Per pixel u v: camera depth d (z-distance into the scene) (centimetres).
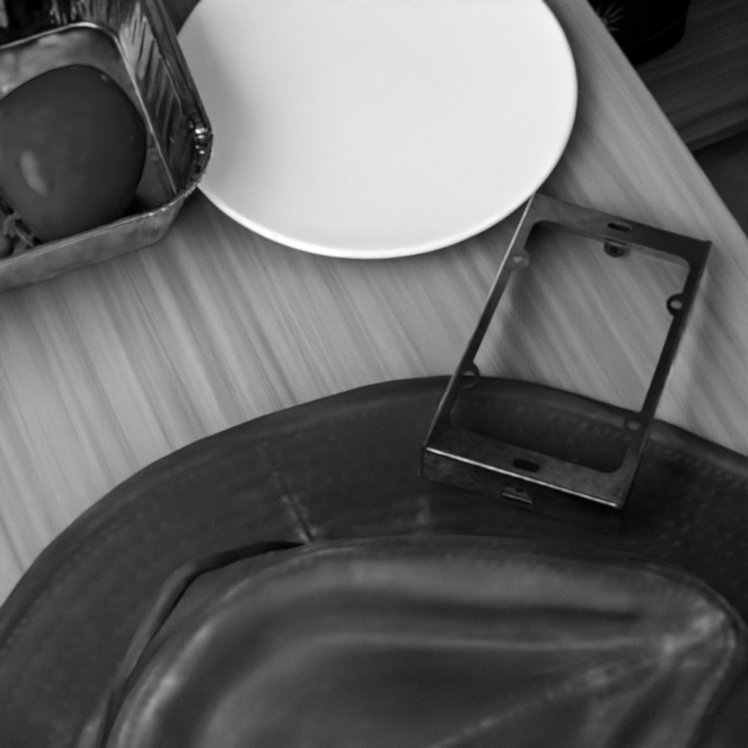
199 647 49.4
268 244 70.1
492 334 68.1
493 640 49.6
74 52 74.7
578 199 70.9
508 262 66.8
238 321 68.5
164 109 70.7
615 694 48.6
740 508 63.1
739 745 50.7
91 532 62.5
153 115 72.2
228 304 68.8
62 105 65.2
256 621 49.5
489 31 73.7
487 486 61.8
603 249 69.8
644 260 69.5
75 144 64.9
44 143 64.7
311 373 67.4
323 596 49.4
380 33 74.1
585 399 66.1
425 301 68.8
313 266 69.6
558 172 71.5
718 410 66.4
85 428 66.4
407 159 71.0
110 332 68.3
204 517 63.0
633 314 68.4
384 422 64.9
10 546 64.2
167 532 62.7
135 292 69.1
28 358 67.8
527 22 73.5
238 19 73.9
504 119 71.6
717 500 63.5
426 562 48.9
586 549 50.0
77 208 65.4
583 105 73.0
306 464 64.1
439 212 69.3
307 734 48.0
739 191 175.4
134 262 69.8
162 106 70.8
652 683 49.0
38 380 67.4
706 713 47.4
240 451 64.1
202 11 73.6
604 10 156.8
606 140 72.2
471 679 48.4
